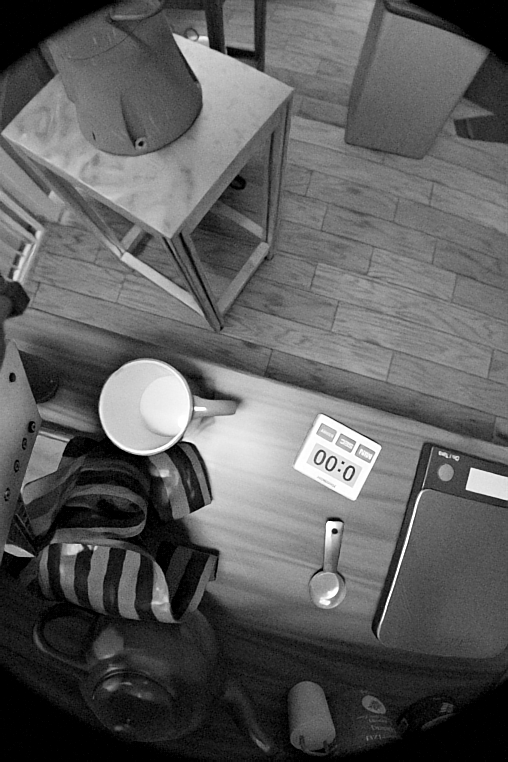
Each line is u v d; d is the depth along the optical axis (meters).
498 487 0.350
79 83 0.459
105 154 0.575
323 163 1.366
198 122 0.582
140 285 1.304
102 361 0.387
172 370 0.291
